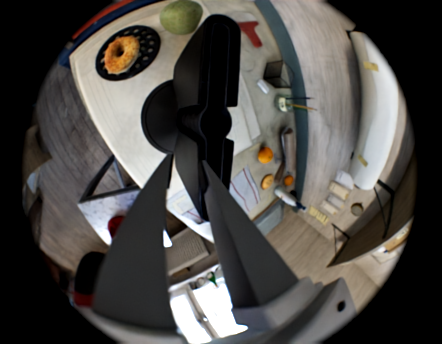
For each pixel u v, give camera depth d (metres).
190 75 0.111
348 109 0.255
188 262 1.162
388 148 0.087
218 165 0.160
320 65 0.241
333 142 0.413
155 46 0.156
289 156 0.532
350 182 0.393
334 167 0.471
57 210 0.533
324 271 0.544
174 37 0.165
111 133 0.209
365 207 0.314
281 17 0.165
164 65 0.199
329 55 0.172
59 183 0.541
